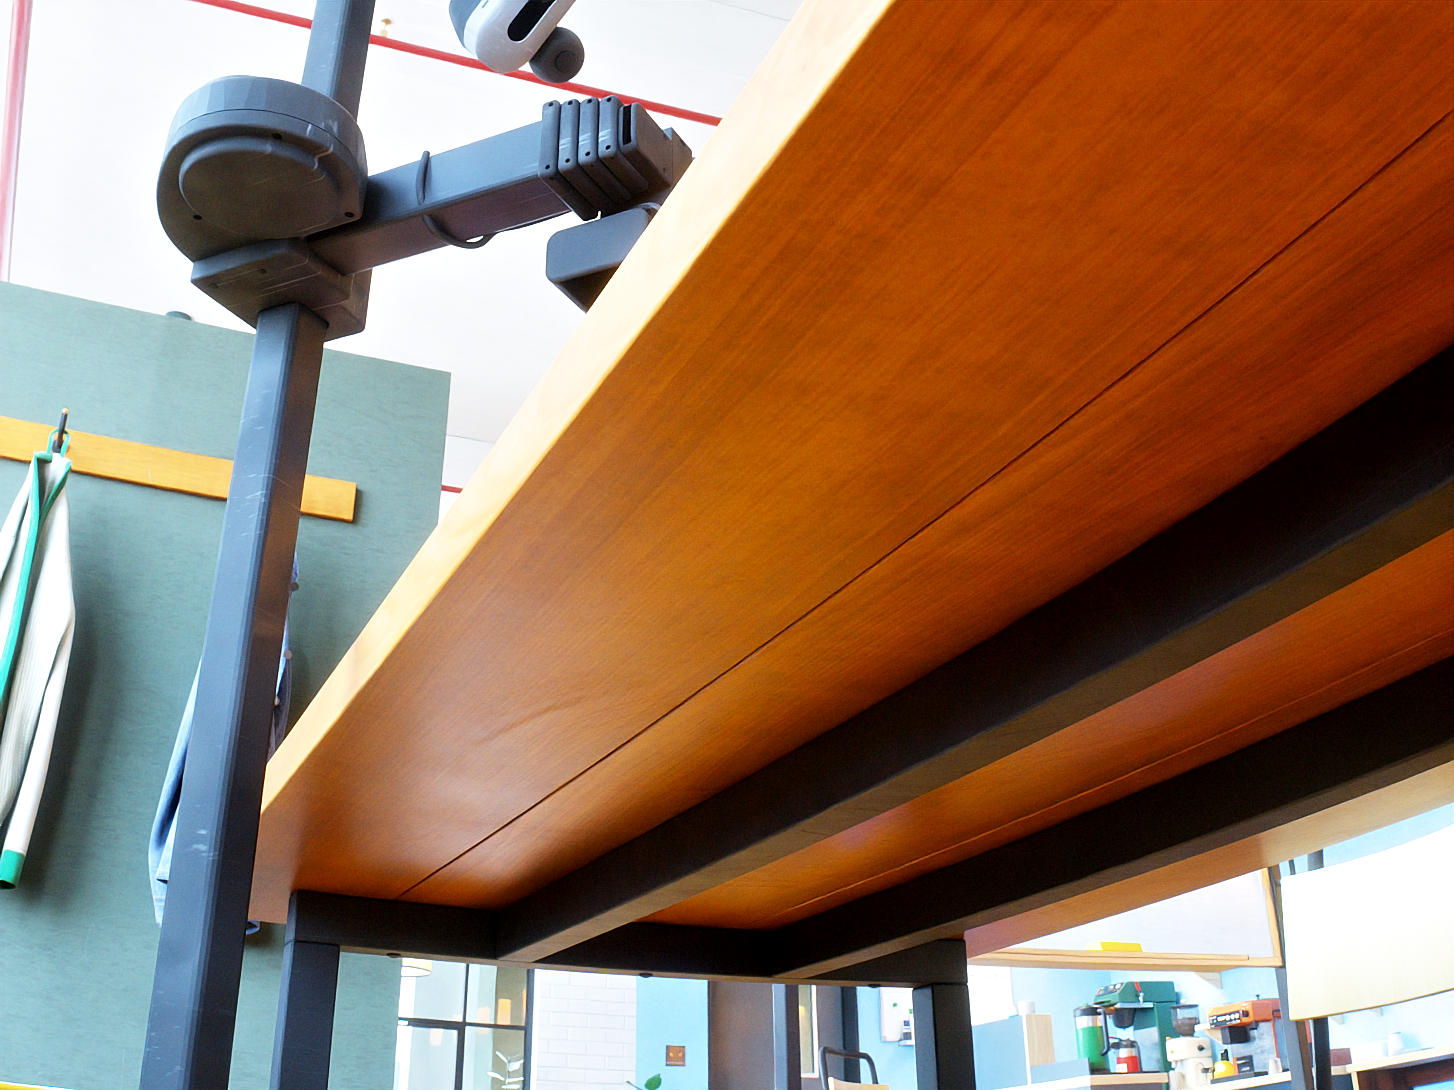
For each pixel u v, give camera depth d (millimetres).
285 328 1053
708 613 787
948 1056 1558
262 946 2483
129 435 2967
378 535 3024
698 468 648
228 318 5658
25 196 5068
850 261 519
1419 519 571
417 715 947
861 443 627
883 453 634
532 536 710
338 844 1273
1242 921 2987
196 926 804
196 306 5597
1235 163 472
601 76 4094
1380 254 513
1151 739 985
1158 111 452
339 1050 2419
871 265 521
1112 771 1050
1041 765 1032
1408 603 787
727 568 737
